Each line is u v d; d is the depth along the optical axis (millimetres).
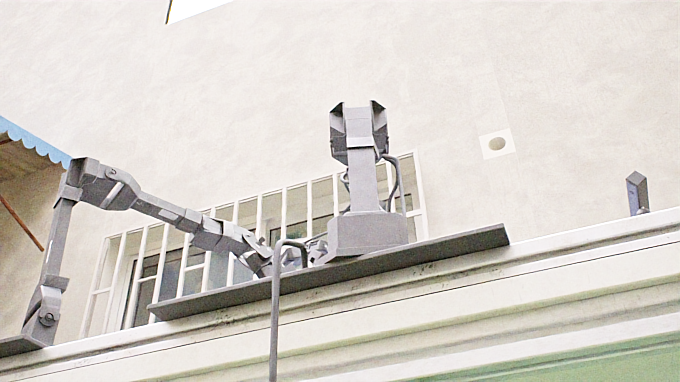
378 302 614
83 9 4450
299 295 652
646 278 522
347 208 1329
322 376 598
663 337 506
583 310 535
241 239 1309
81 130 3565
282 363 611
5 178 3514
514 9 2825
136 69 3723
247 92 3199
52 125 3711
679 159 2112
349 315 603
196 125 3198
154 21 3974
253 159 2893
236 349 627
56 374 693
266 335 624
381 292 627
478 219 2267
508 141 2417
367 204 897
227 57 3445
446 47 2846
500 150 2407
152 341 696
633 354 531
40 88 4022
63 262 2971
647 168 2137
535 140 2373
